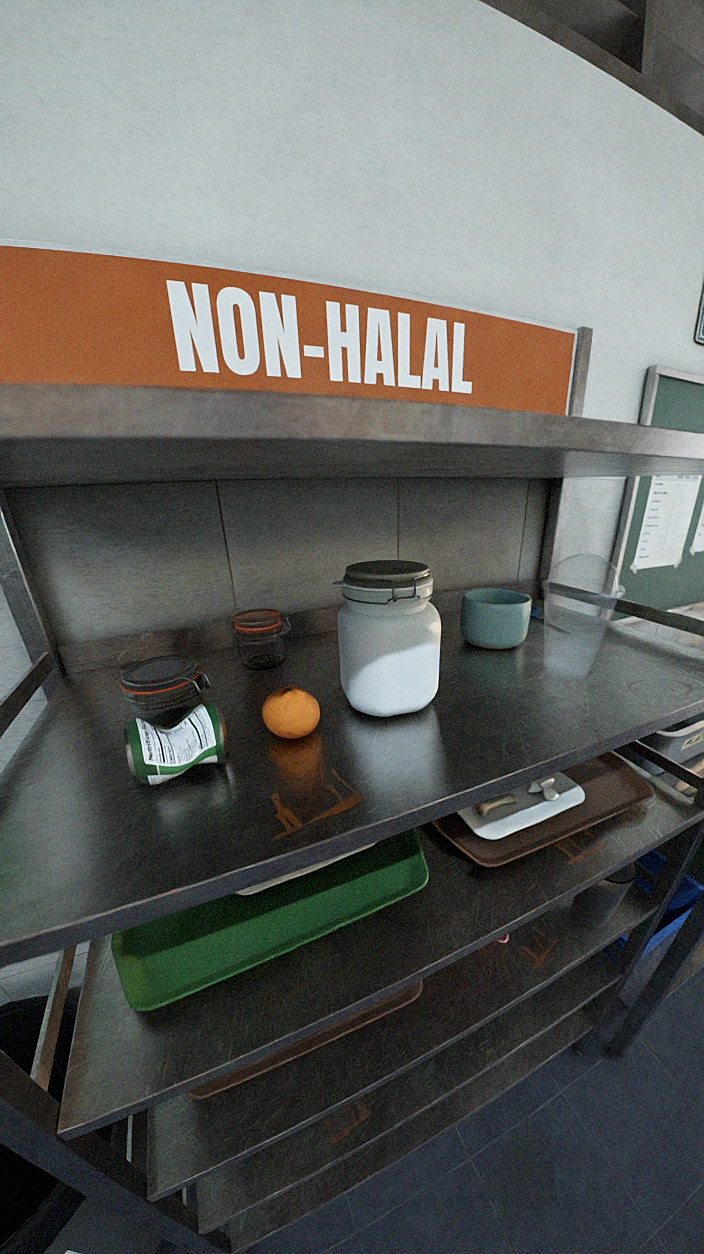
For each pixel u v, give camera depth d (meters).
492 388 0.647
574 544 0.889
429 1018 0.576
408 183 0.511
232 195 0.447
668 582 1.069
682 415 0.859
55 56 0.343
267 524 0.612
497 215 0.569
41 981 0.757
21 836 0.286
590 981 0.821
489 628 0.584
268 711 0.387
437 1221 0.750
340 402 0.176
